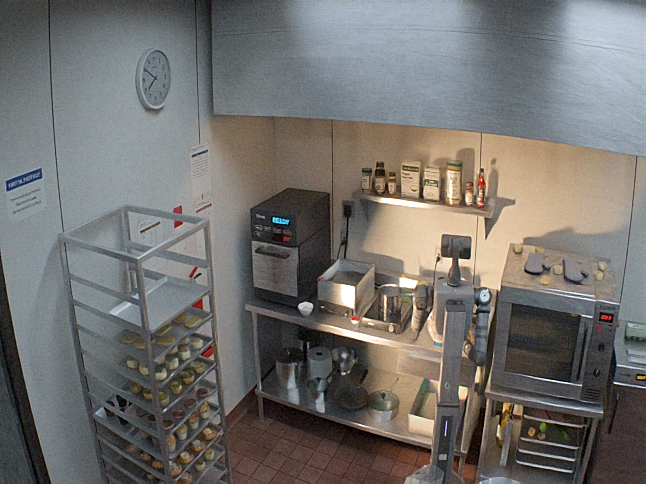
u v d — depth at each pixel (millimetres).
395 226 4004
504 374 3009
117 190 2760
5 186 2042
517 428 3622
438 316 2768
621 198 3127
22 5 1990
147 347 2151
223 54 3208
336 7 2799
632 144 2198
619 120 2209
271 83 3092
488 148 3534
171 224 3229
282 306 3835
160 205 3115
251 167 4039
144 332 2138
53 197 2332
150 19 2837
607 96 2215
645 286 3144
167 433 2349
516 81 2432
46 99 2220
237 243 3956
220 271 3779
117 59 2640
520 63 2401
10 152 2051
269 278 3812
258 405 4117
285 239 3668
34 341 2263
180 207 3296
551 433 3148
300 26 2922
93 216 2605
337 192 4173
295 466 3685
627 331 2960
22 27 2014
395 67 2719
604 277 2896
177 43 3090
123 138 2762
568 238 3380
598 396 2732
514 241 3582
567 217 3354
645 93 2108
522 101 2440
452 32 2532
